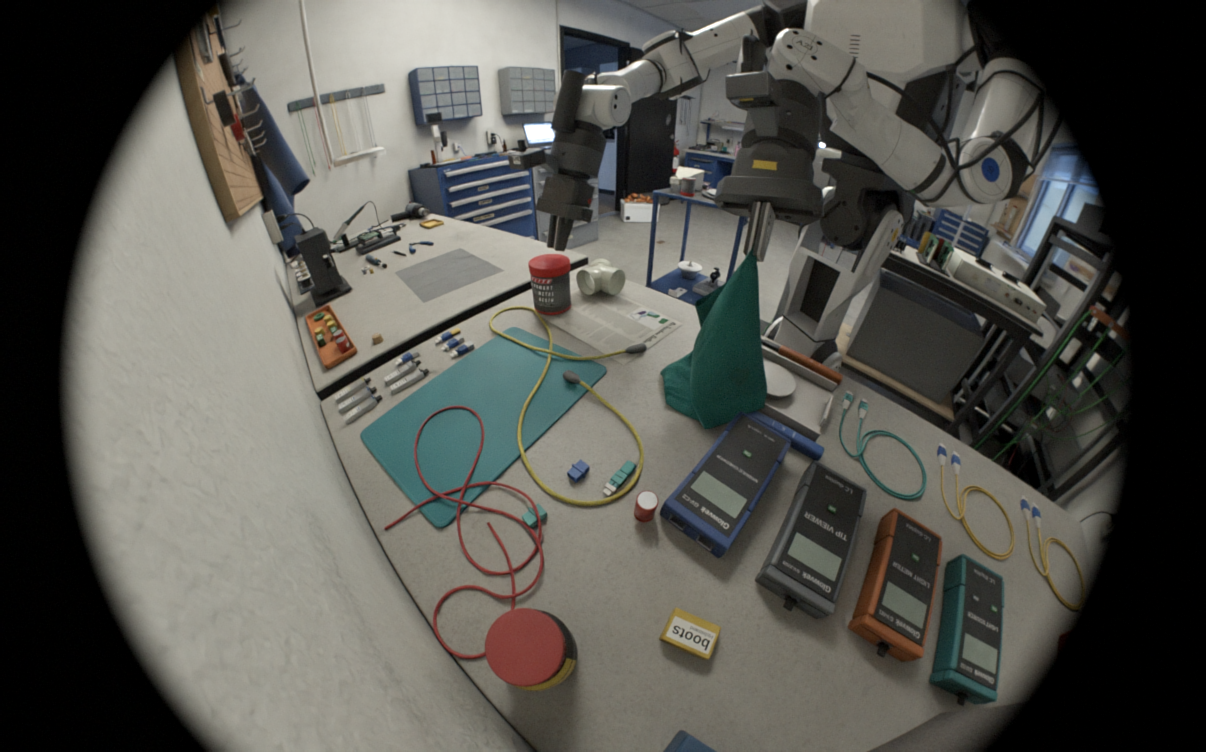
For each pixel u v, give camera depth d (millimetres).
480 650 222
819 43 214
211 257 186
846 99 231
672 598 259
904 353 1189
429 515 312
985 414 1353
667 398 437
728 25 406
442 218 1243
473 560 281
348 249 1037
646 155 3679
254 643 57
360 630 128
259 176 801
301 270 797
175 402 81
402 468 354
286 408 254
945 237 2515
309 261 621
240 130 307
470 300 662
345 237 1031
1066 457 712
